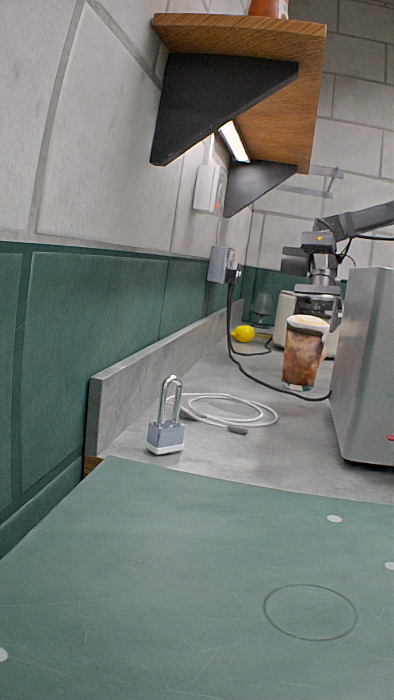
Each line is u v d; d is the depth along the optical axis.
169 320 0.876
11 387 0.373
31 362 0.400
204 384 0.942
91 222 0.470
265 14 0.524
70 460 0.520
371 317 0.577
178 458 0.577
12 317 0.358
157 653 0.237
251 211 1.964
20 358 0.382
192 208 0.896
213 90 0.567
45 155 0.356
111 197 0.508
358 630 0.269
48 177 0.366
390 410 0.582
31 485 0.427
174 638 0.253
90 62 0.380
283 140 0.965
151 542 0.360
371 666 0.232
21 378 0.389
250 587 0.316
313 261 1.108
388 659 0.237
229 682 0.219
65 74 0.347
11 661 0.204
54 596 0.272
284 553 0.366
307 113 0.752
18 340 0.375
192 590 0.306
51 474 0.473
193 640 0.253
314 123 0.801
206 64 0.563
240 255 1.808
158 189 0.670
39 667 0.205
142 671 0.220
